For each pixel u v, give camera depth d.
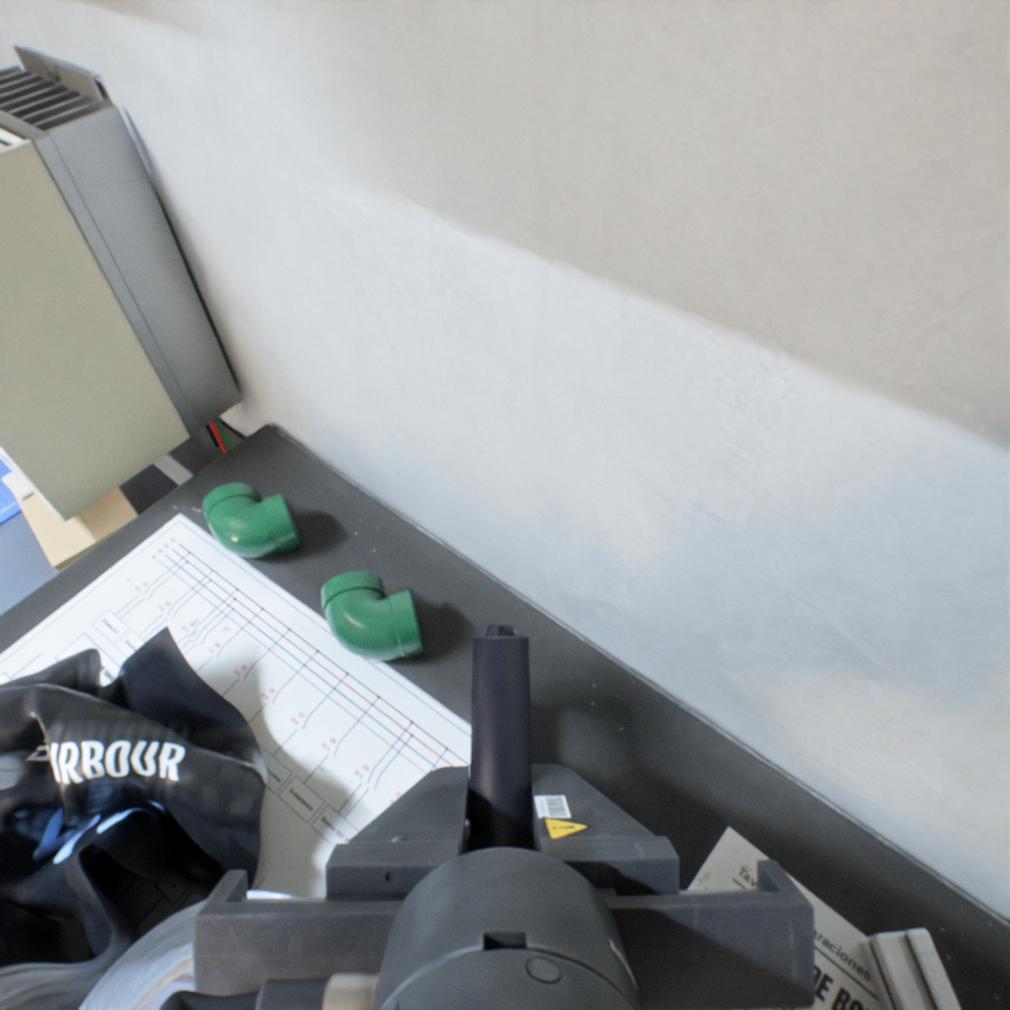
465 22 0.173
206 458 0.508
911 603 0.198
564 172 0.183
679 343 0.194
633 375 0.214
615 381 0.221
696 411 0.206
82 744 0.254
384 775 0.306
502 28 0.167
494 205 0.207
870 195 0.137
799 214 0.149
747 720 0.302
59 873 0.271
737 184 0.154
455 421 0.303
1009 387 0.143
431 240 0.236
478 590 0.368
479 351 0.259
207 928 0.155
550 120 0.175
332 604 0.331
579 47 0.158
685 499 0.235
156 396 0.408
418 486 0.373
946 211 0.130
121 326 0.369
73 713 0.260
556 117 0.173
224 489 0.375
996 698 0.199
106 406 0.385
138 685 0.313
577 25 0.155
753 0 0.129
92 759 0.253
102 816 0.295
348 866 0.166
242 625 0.358
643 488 0.247
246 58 0.238
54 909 0.271
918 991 0.232
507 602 0.362
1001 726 0.205
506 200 0.202
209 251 0.358
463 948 0.120
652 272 0.185
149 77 0.288
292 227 0.289
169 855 0.271
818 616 0.228
